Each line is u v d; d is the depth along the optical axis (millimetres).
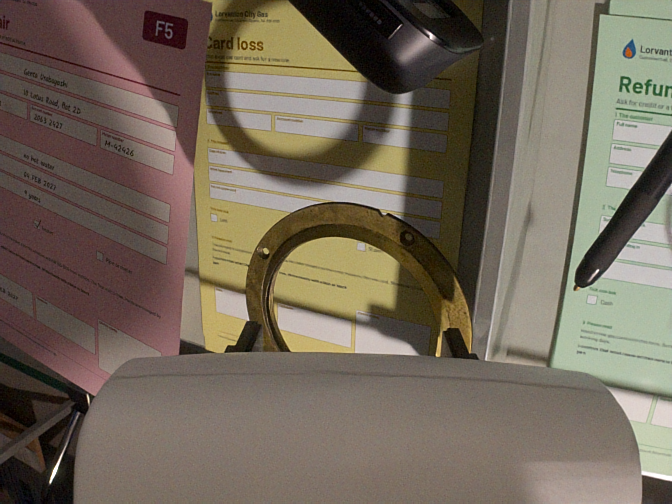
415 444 60
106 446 61
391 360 71
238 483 59
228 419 61
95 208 373
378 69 201
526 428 61
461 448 60
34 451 1821
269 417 61
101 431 61
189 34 306
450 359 73
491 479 59
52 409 2022
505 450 60
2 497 2070
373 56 198
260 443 60
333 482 59
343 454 60
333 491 59
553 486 59
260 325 270
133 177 351
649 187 228
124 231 368
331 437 60
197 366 70
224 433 61
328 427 61
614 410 64
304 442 60
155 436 61
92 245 384
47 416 1842
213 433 61
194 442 60
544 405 63
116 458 60
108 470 60
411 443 60
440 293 289
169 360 72
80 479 60
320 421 61
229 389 64
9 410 2171
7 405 2166
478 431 61
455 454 60
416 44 191
